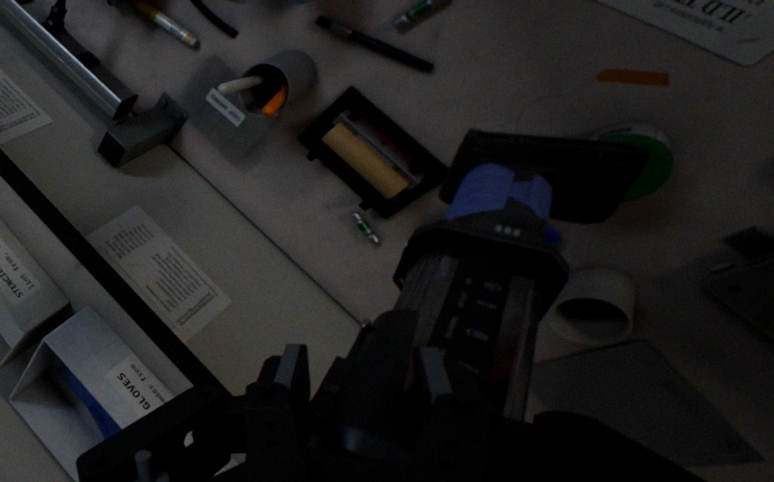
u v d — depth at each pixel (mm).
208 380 406
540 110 537
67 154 839
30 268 484
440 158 623
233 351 718
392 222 699
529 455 117
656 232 517
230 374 696
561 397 650
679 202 496
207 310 743
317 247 798
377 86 635
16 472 552
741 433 542
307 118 716
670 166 449
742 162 457
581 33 490
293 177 772
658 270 529
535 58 521
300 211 790
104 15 884
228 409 158
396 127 635
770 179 450
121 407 410
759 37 419
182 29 778
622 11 465
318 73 678
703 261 503
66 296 481
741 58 430
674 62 458
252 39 719
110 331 448
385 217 695
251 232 861
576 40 495
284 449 117
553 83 520
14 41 964
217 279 783
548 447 114
